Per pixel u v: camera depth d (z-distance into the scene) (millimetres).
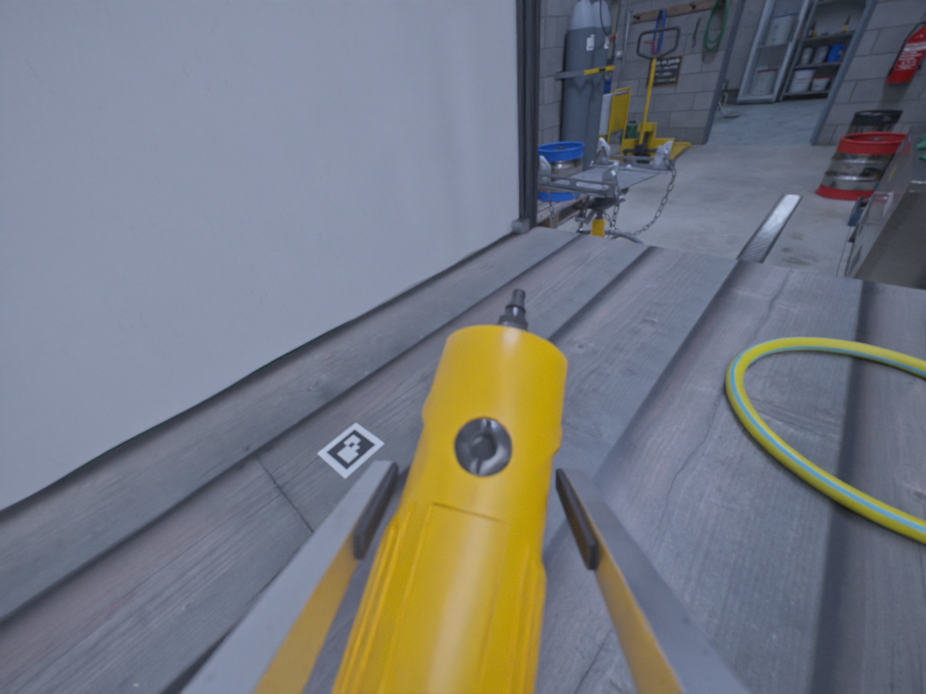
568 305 544
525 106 690
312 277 510
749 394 371
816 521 269
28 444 353
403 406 409
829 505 277
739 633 223
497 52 621
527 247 738
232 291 443
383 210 560
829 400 355
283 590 57
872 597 231
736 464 311
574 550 269
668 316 494
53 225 318
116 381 387
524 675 67
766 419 345
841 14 6485
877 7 3518
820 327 443
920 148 1534
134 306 376
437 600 67
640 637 54
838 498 273
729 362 411
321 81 436
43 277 325
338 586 68
